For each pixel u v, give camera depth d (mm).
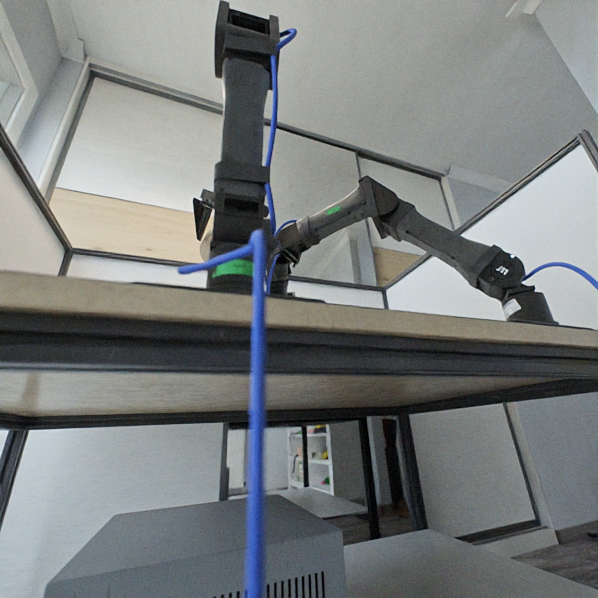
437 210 2449
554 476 1748
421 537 1096
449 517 1487
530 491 1708
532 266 917
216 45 395
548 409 1942
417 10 1614
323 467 1327
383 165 2421
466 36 1734
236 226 349
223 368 259
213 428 1268
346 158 2221
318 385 639
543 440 1825
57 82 1575
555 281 853
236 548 418
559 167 871
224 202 363
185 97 1905
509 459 1751
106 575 362
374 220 644
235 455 1223
